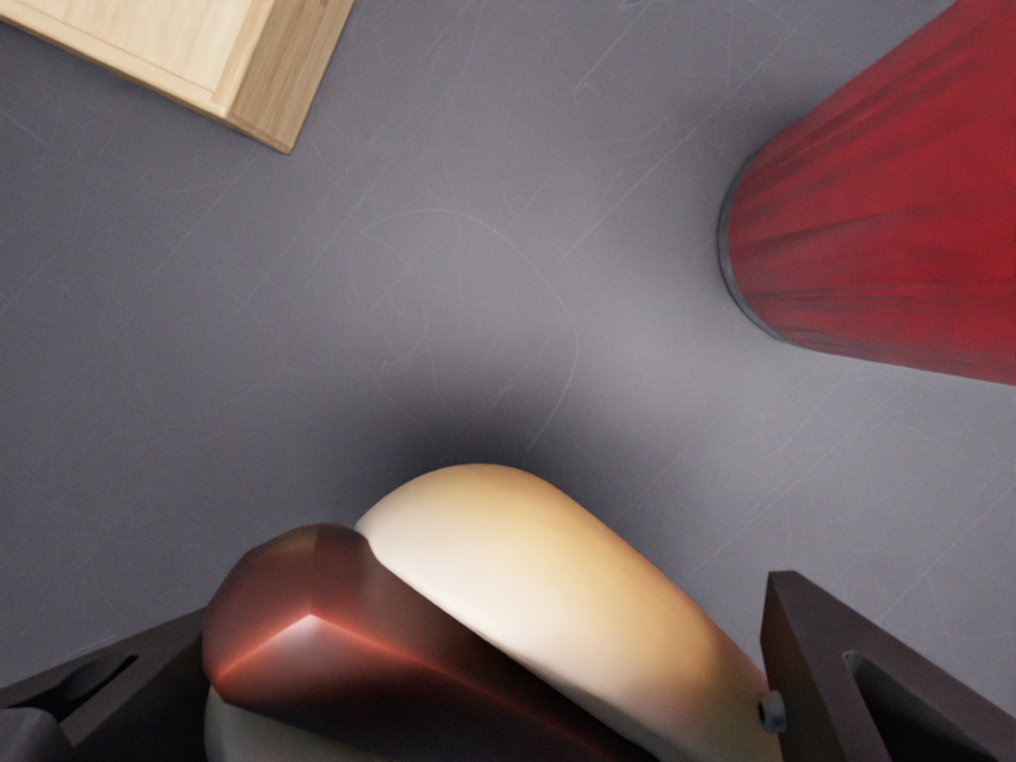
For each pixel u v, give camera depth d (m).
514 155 0.292
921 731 0.099
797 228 0.195
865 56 0.281
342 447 0.307
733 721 0.118
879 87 0.156
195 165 0.299
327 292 0.301
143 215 0.302
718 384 0.296
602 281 0.295
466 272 0.297
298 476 0.309
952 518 0.296
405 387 0.303
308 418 0.307
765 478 0.298
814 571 0.301
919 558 0.298
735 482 0.299
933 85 0.128
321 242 0.299
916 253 0.137
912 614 0.300
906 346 0.171
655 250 0.292
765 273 0.233
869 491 0.297
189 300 0.305
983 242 0.116
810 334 0.233
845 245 0.167
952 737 0.095
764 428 0.296
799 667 0.107
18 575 0.320
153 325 0.307
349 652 0.086
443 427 0.304
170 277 0.304
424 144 0.294
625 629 0.101
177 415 0.310
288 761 0.100
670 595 0.117
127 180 0.302
